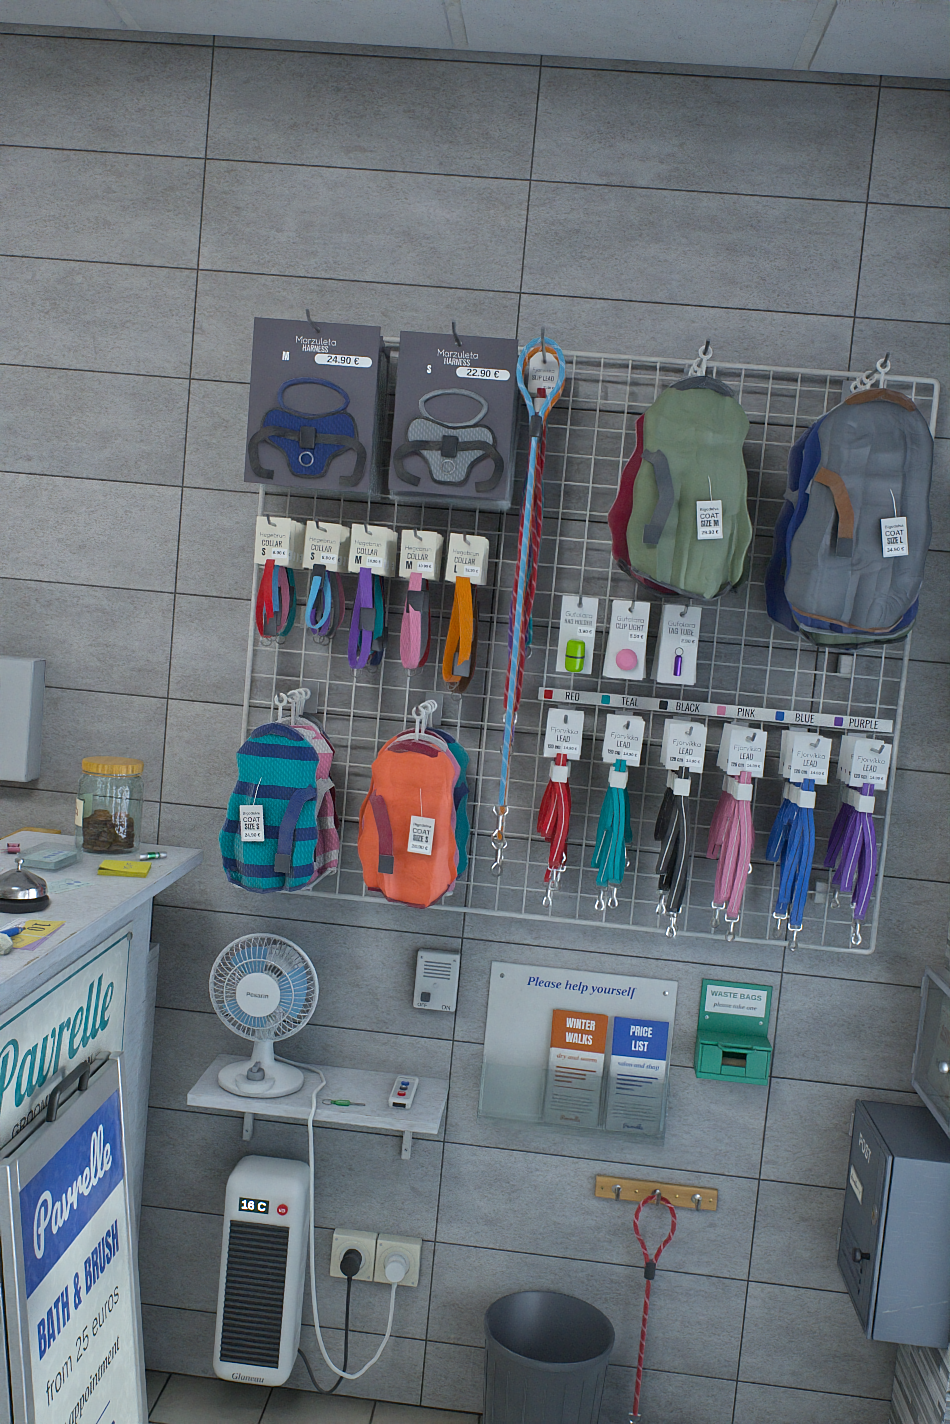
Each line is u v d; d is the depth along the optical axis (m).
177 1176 2.558
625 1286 2.504
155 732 2.495
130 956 2.238
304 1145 2.533
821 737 2.259
